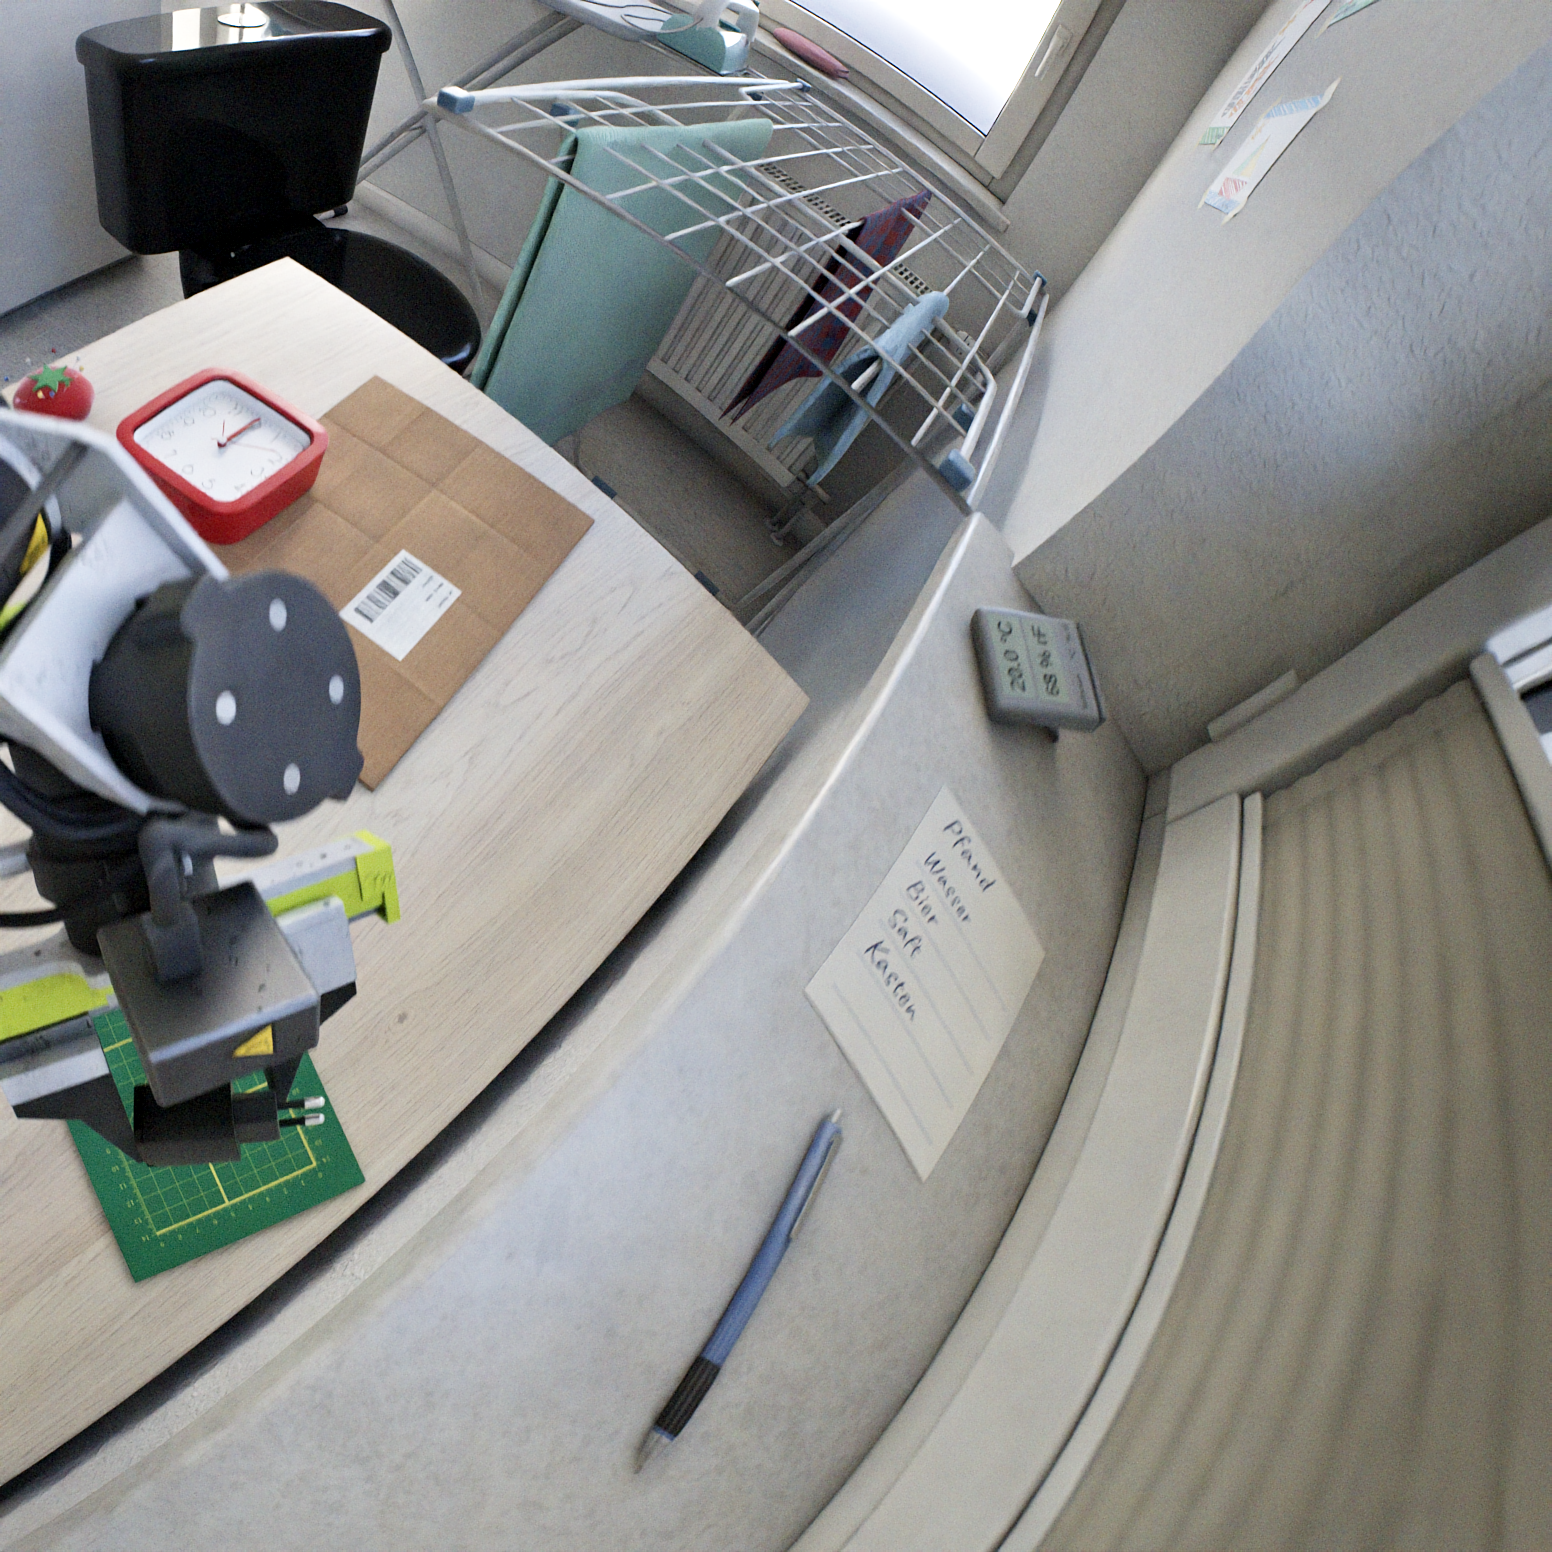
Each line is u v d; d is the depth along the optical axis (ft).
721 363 4.226
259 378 1.850
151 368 1.851
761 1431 0.642
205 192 3.417
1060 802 0.915
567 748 1.549
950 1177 0.731
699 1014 0.799
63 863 0.783
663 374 4.656
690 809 1.518
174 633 0.551
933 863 0.866
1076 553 0.917
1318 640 0.398
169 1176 1.270
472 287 4.872
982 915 0.844
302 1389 0.673
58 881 0.795
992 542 1.094
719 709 1.598
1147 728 0.916
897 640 1.062
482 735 1.550
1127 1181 0.491
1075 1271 0.486
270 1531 0.622
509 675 1.597
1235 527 0.525
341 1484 0.640
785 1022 0.797
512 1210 0.732
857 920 0.837
